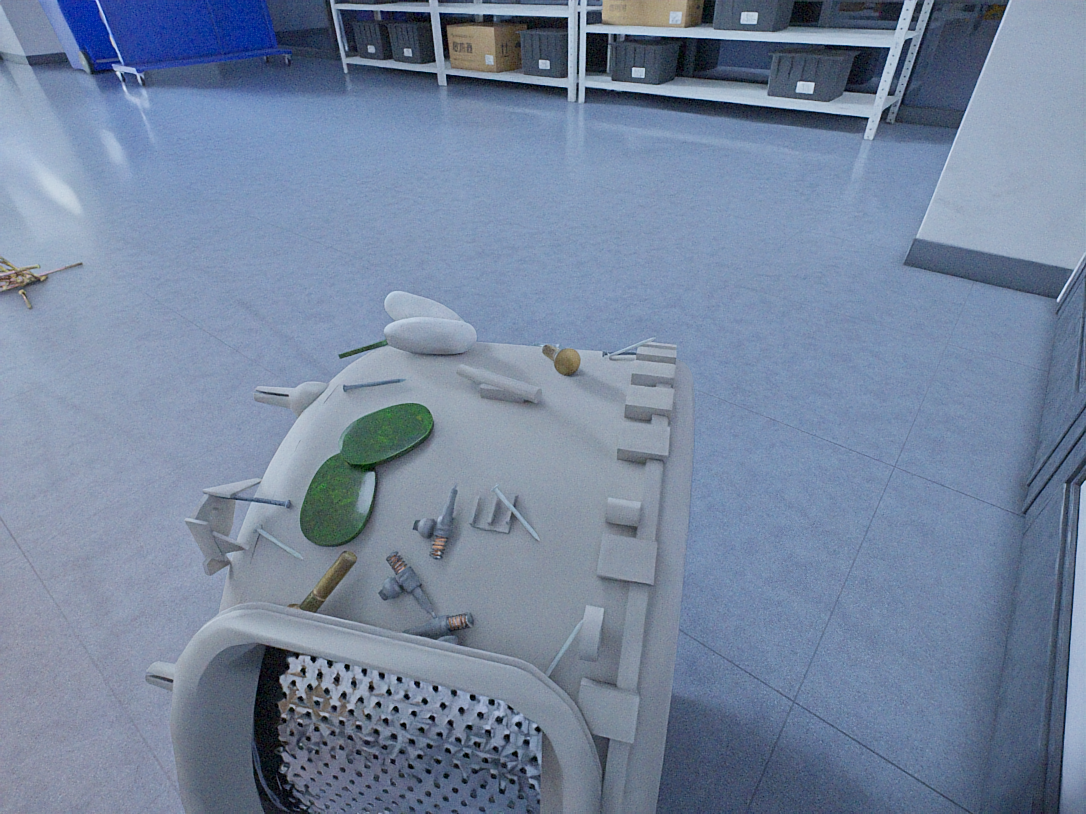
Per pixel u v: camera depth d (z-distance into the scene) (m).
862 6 4.817
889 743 0.720
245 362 1.448
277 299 1.722
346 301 1.703
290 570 0.384
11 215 2.373
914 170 2.635
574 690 0.332
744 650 0.820
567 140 3.204
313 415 0.450
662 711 0.330
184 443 1.203
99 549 0.986
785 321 1.561
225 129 3.591
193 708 0.358
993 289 1.687
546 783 0.338
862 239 2.003
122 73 5.217
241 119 3.824
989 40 4.443
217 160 3.004
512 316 1.612
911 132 3.201
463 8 4.278
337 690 0.389
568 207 2.323
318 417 0.444
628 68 3.813
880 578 0.911
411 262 1.920
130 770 0.711
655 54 3.661
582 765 0.306
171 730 0.366
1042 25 1.396
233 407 1.300
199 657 0.353
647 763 0.324
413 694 0.377
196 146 3.254
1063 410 1.069
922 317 1.564
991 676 0.784
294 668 0.395
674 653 0.341
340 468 0.402
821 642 0.827
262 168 2.867
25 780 0.705
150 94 4.682
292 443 0.435
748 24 3.260
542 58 4.174
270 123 3.707
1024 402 1.260
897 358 1.407
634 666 0.323
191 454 1.176
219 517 0.400
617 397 0.437
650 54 3.680
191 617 0.878
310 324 1.597
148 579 0.935
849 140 3.087
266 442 1.201
